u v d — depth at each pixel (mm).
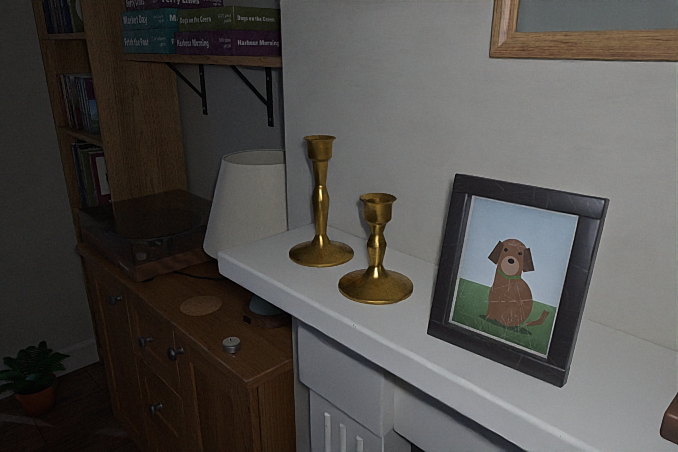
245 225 997
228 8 1122
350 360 687
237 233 1003
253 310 1153
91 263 1536
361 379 679
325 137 656
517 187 430
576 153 503
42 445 1874
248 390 966
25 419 2005
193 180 1874
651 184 461
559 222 420
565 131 506
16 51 1874
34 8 1833
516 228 443
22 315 2113
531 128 531
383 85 662
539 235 431
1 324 2065
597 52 447
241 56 1099
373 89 676
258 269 647
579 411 396
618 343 487
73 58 1960
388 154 683
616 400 408
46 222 2089
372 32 654
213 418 1178
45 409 2020
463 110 584
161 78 1711
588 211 396
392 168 684
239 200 998
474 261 469
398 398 672
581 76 483
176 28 1340
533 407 400
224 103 1597
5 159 1934
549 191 414
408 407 661
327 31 712
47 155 2030
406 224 689
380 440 705
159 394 1427
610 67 463
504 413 406
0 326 2065
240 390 1018
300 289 594
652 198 463
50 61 1909
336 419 773
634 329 502
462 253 477
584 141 495
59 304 2206
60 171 2078
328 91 739
